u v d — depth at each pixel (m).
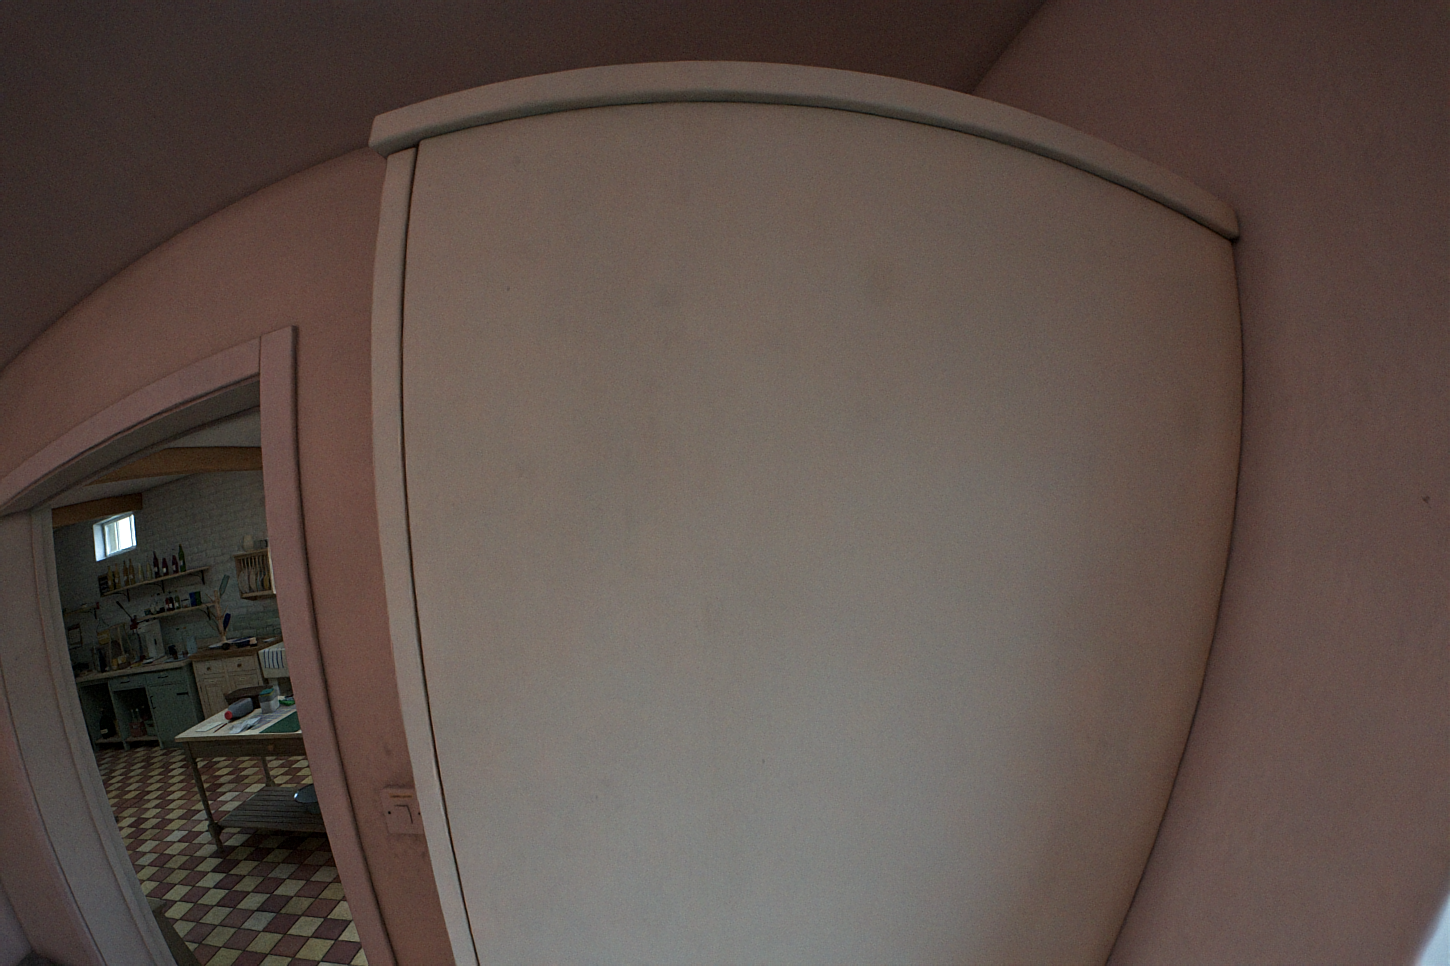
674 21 0.320
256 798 3.469
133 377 0.638
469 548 0.311
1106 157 0.171
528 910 0.422
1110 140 0.240
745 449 0.287
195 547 4.461
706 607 0.326
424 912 1.145
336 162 0.507
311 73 0.251
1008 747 0.359
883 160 0.205
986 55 0.306
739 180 0.216
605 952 0.437
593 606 0.327
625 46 0.374
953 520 0.299
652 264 0.241
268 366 0.667
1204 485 0.274
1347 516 0.190
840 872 0.402
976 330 0.250
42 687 1.036
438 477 0.292
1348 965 0.208
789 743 0.362
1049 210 0.207
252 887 2.882
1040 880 0.403
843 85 0.172
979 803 0.377
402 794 0.997
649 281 0.246
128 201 0.306
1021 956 0.435
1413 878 0.169
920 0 0.223
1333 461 0.188
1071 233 0.213
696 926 0.425
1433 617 0.145
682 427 0.282
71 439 0.655
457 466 0.290
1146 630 0.319
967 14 0.228
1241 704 0.298
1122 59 0.146
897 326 0.253
